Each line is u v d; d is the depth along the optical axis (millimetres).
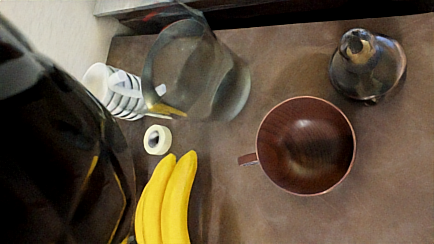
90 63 671
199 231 447
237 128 441
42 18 576
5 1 527
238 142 435
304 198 364
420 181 298
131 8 573
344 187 339
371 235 314
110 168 62
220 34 499
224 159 445
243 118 438
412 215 297
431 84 309
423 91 311
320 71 383
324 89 375
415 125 310
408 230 297
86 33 655
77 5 630
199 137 482
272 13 475
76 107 54
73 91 55
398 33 336
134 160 568
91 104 65
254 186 407
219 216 431
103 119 73
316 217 351
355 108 349
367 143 334
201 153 473
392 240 303
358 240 321
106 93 469
